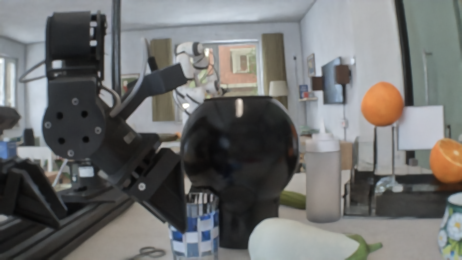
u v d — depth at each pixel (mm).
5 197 415
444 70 1193
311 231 435
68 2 4680
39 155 2033
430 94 1320
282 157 537
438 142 640
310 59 6114
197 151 541
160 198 411
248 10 5951
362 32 1942
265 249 420
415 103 1461
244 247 558
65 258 506
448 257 360
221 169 525
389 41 1591
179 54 2489
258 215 562
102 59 593
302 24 6577
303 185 1048
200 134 542
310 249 417
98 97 391
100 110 308
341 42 4341
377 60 1765
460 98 1096
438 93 1254
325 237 431
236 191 536
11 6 4365
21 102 6679
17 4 4341
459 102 1105
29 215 445
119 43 1271
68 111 298
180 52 2509
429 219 596
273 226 436
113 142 385
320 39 5366
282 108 578
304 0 5421
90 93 302
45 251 451
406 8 1449
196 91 2491
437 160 617
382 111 707
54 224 457
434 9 1207
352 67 4009
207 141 532
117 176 379
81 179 803
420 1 1309
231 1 5410
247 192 538
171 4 5372
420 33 1353
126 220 744
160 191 412
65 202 758
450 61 1143
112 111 391
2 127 459
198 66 2668
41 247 443
